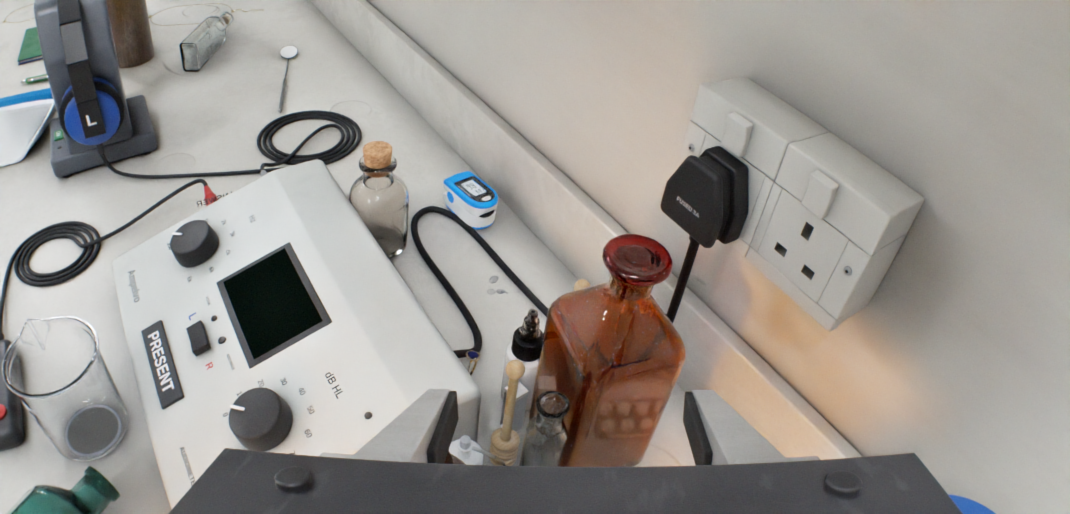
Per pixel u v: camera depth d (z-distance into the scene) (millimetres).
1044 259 288
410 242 665
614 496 101
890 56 334
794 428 458
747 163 392
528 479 106
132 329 499
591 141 594
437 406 169
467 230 682
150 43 908
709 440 153
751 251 409
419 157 779
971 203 318
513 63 662
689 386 550
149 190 683
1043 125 271
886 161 357
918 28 314
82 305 547
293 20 1056
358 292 501
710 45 445
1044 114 269
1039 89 267
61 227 616
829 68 371
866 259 337
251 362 464
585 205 606
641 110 526
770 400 472
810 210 354
